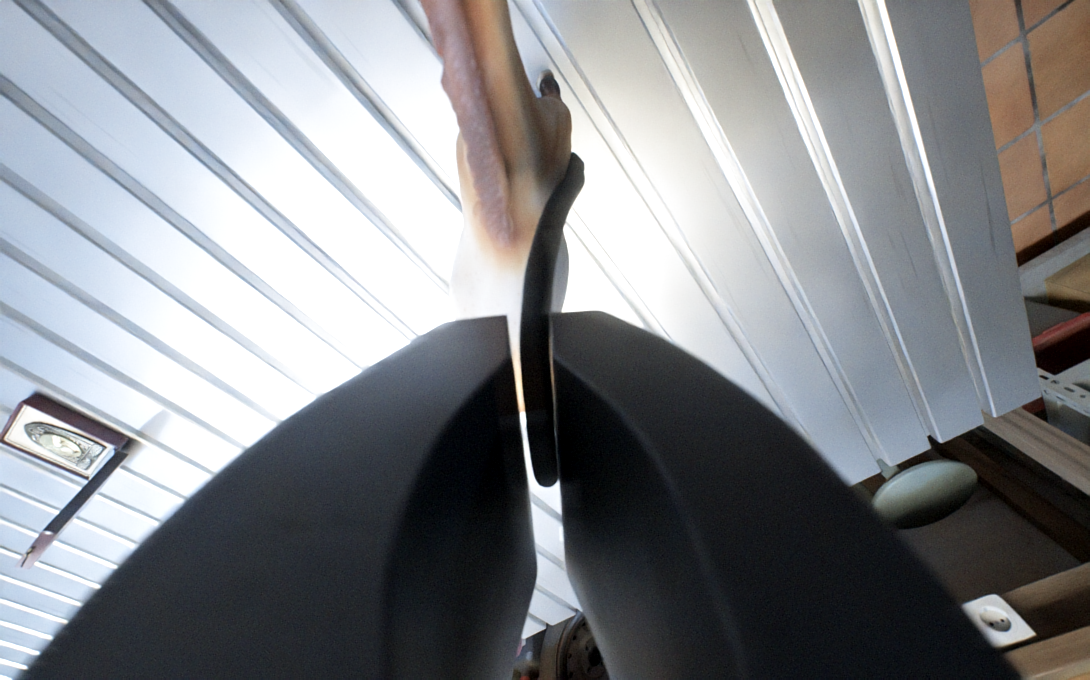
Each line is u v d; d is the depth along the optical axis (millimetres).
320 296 265
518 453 71
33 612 423
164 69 201
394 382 55
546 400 87
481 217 120
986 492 1274
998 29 942
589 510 66
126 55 198
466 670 51
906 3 203
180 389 295
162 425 311
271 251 249
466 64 84
